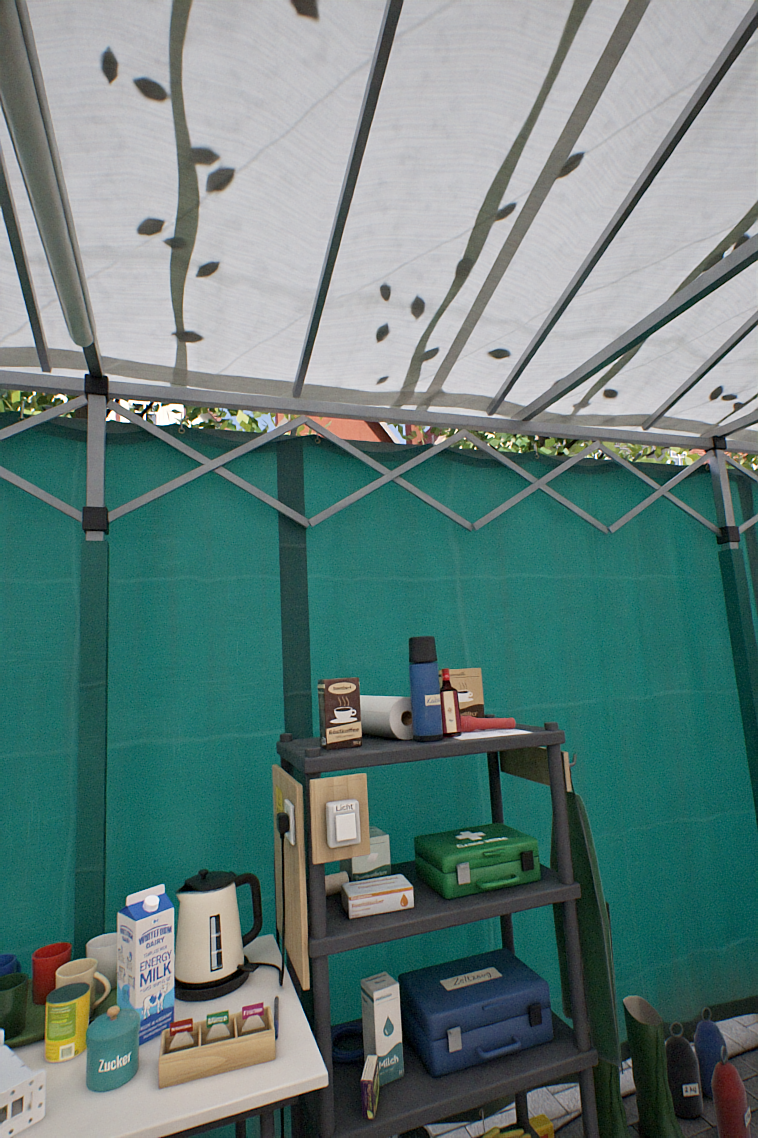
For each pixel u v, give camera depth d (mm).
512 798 2084
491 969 1606
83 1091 1041
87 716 1609
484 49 1255
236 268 1613
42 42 1139
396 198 1510
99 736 1612
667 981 2196
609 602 2394
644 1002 1880
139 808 1712
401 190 1494
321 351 1939
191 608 1817
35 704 1664
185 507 1859
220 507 1899
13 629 1663
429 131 1383
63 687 1682
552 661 2220
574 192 1571
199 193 1417
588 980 1542
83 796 1576
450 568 2160
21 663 1664
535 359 2124
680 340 2135
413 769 2006
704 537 2585
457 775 2036
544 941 2030
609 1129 1701
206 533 1867
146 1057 1122
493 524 2238
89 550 1675
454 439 2156
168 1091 1028
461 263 1694
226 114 1282
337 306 1788
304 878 1315
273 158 1380
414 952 1910
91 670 1630
